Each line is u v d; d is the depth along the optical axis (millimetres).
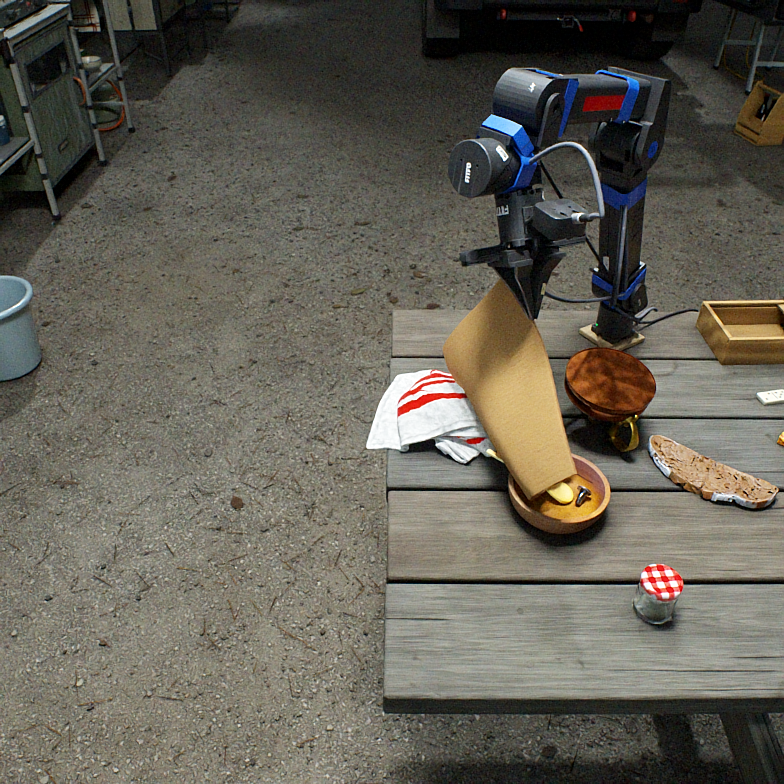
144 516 1943
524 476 888
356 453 2137
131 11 4884
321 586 1769
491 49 5848
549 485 851
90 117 3730
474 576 878
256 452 2139
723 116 4566
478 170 785
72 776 1408
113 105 4321
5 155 2936
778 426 1091
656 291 2861
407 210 3437
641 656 792
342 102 4727
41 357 2491
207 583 1775
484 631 818
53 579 1780
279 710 1521
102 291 2856
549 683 768
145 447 2155
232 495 2005
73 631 1666
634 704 762
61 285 2898
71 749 1451
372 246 3151
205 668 1596
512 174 802
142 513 1952
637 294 1166
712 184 3703
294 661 1611
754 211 3452
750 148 4121
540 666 783
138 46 5588
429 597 854
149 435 2197
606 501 915
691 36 6295
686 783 1399
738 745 1112
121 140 4201
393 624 825
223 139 4200
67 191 3630
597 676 774
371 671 1592
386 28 6432
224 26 6525
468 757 1444
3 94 3023
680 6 4674
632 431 998
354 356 2514
